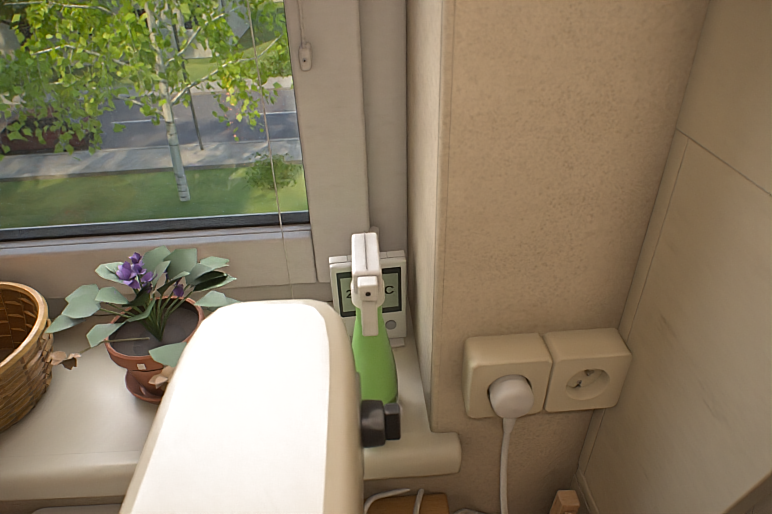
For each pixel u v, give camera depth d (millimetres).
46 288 689
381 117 611
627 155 395
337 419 296
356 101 575
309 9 520
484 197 409
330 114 582
